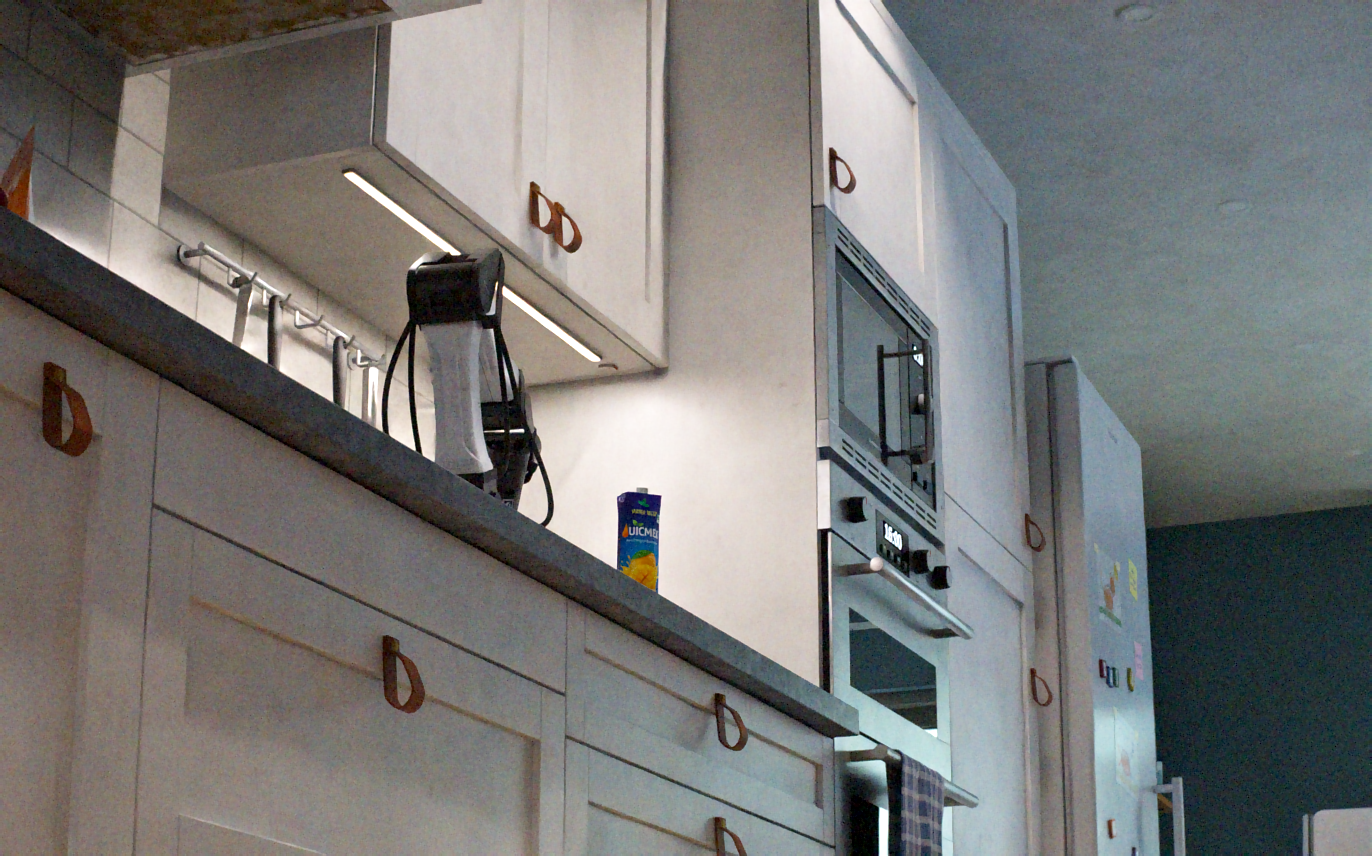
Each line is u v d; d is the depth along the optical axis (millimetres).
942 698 4076
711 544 3700
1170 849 8519
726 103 3907
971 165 4679
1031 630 4690
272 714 2162
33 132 2111
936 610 3891
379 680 2349
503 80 3384
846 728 3473
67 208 2939
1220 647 8656
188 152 3138
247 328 3300
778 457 3698
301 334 3432
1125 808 4886
